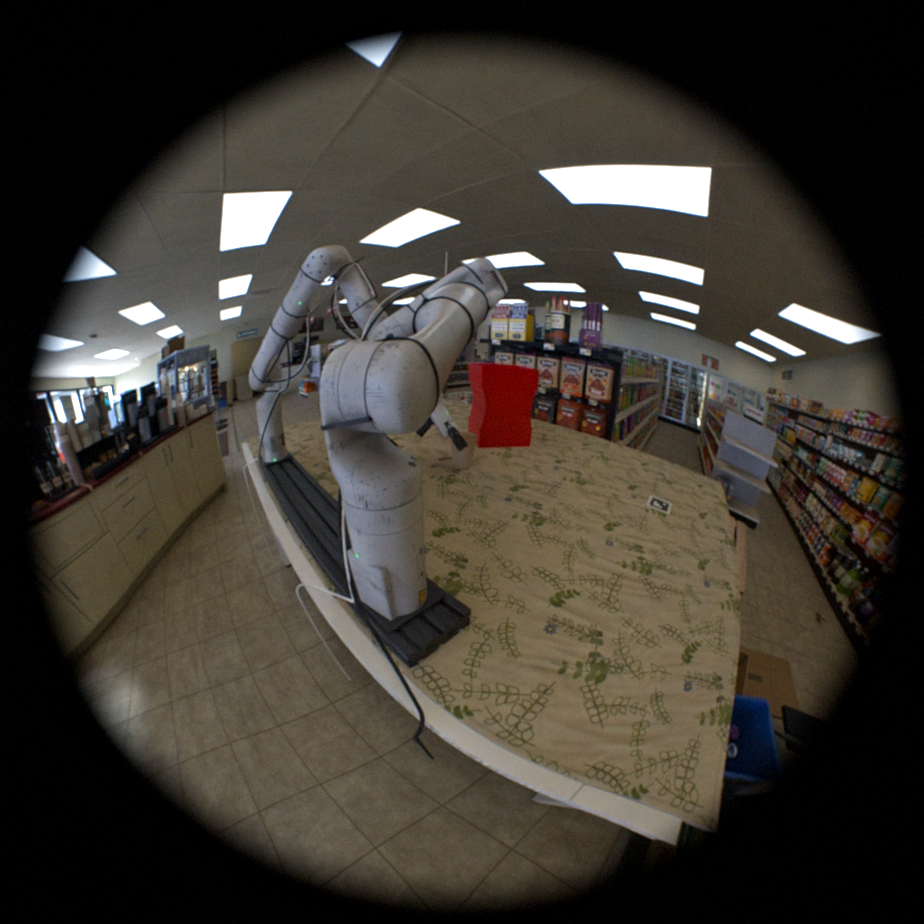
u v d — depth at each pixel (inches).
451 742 9.16
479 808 14.17
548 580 18.85
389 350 8.70
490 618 15.87
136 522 32.19
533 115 14.50
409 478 11.27
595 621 15.07
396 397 8.66
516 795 16.10
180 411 56.54
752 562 52.27
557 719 9.12
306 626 43.86
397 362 8.56
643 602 15.86
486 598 17.41
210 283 72.16
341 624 14.47
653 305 155.25
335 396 9.17
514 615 16.07
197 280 59.10
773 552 52.17
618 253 85.04
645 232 54.18
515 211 68.20
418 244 110.36
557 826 9.38
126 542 26.51
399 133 21.12
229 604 41.76
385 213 68.69
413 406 9.19
